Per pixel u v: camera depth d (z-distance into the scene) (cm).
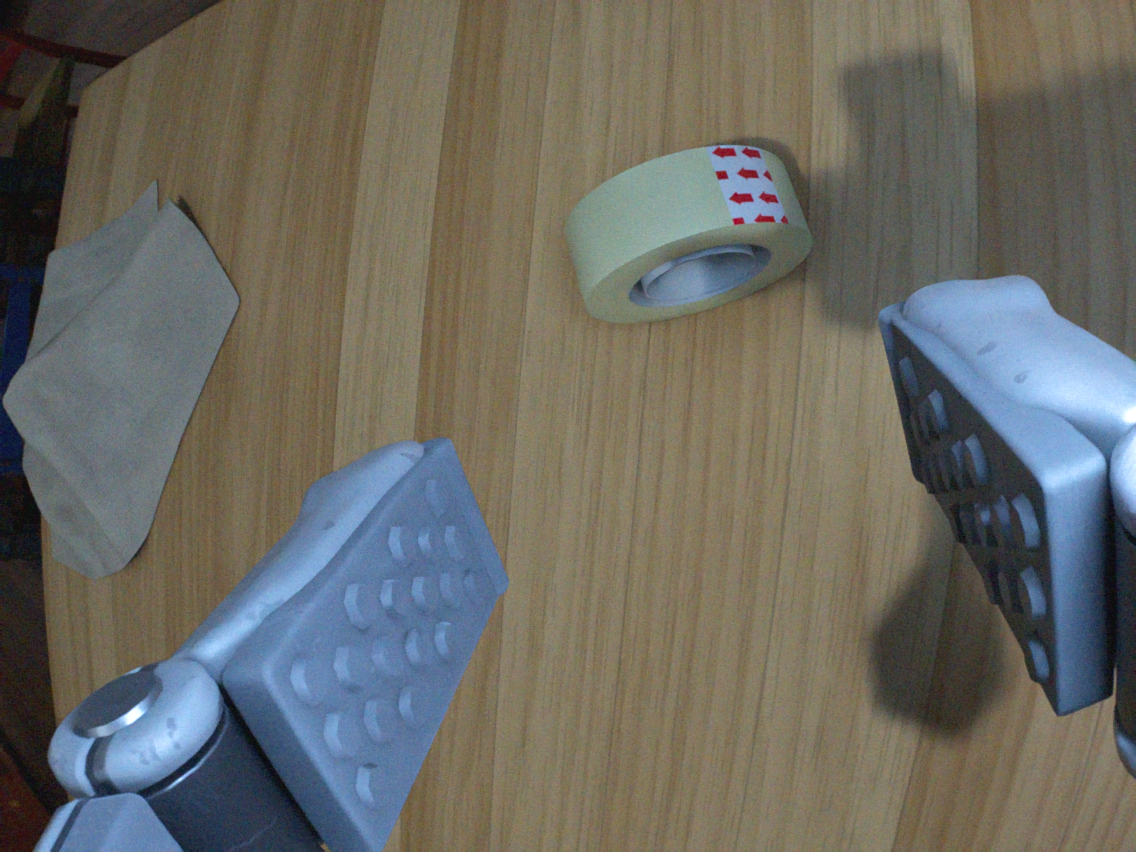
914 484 19.7
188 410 39.5
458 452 28.5
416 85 30.2
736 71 22.5
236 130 38.0
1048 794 17.1
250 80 37.6
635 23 24.5
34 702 310.9
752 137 22.3
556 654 26.0
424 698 5.8
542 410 26.4
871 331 20.4
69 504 49.4
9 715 346.3
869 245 20.4
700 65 23.2
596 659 25.1
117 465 42.7
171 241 40.1
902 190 19.8
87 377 42.7
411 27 30.6
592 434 25.3
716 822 22.6
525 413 26.8
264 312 35.6
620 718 24.6
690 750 23.2
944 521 19.2
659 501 24.0
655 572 24.0
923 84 19.3
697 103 23.3
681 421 23.6
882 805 19.7
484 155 28.0
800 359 21.5
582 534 25.5
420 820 29.8
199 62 41.3
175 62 43.3
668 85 23.8
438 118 29.4
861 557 20.5
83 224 50.7
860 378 20.6
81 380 42.5
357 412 31.6
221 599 37.9
